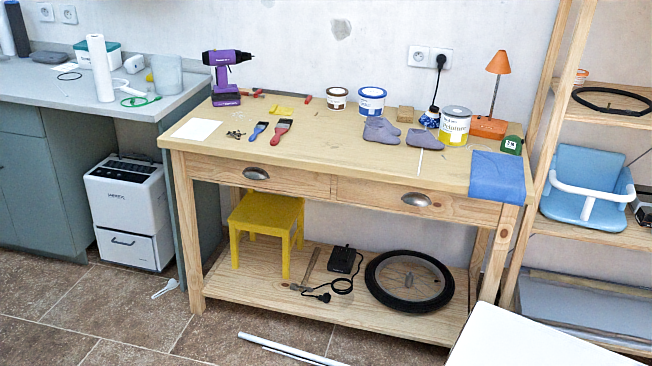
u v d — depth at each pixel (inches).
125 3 88.85
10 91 80.80
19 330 85.18
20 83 83.93
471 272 94.32
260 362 81.40
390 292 86.17
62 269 98.50
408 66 82.19
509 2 74.17
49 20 93.65
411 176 65.40
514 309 85.86
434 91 83.13
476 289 97.97
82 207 95.81
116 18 90.65
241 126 76.52
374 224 98.42
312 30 83.16
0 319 87.09
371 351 84.12
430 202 68.04
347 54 83.67
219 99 81.73
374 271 90.46
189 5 86.20
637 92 72.36
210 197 99.21
